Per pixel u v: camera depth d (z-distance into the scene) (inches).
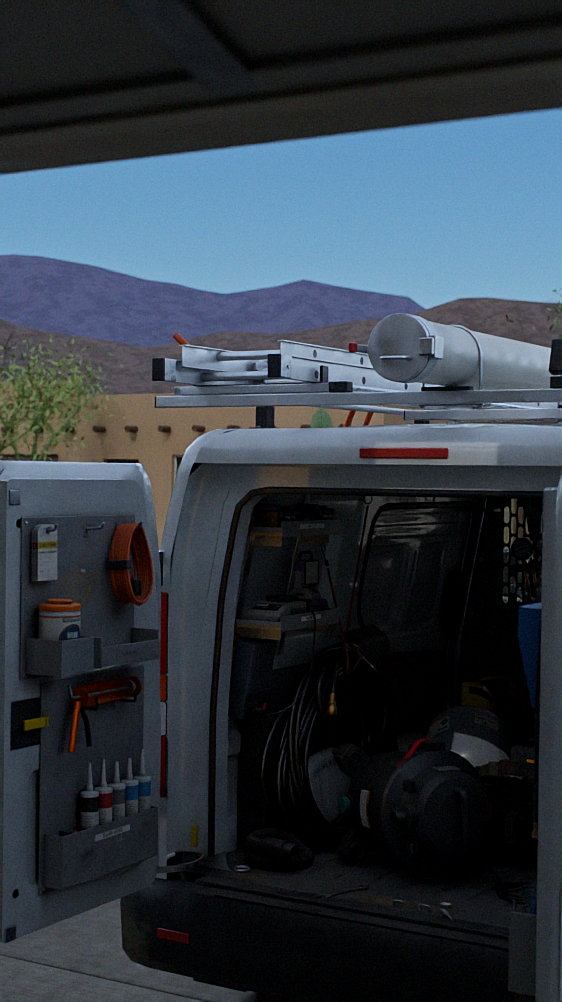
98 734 157.28
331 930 159.00
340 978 158.51
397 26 49.08
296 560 188.39
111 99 56.20
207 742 173.61
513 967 121.00
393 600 220.19
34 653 146.33
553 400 159.07
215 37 50.82
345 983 158.23
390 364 155.94
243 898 165.75
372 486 162.43
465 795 165.76
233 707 178.91
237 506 170.57
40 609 146.71
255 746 184.02
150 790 162.00
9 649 145.22
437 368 157.69
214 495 172.58
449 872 176.01
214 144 68.28
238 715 178.56
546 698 116.68
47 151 70.23
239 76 52.96
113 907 237.55
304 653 196.44
